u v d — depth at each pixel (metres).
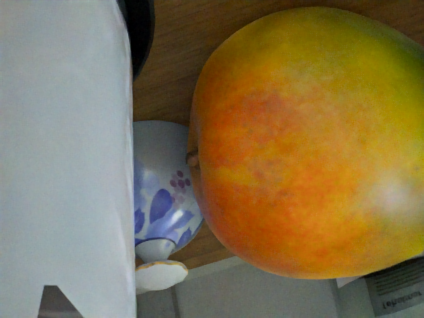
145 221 0.450
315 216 0.350
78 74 0.288
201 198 0.394
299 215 0.350
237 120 0.347
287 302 0.603
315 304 0.595
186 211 0.458
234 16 0.405
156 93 0.446
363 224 0.357
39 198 0.255
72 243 0.257
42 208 0.255
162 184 0.450
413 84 0.355
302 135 0.339
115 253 0.272
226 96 0.352
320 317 0.590
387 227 0.363
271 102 0.341
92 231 0.265
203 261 0.624
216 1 0.395
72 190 0.265
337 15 0.362
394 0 0.414
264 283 0.615
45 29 0.285
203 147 0.366
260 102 0.343
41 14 0.286
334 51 0.345
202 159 0.369
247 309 0.610
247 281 0.620
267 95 0.342
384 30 0.366
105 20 0.316
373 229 0.361
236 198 0.357
